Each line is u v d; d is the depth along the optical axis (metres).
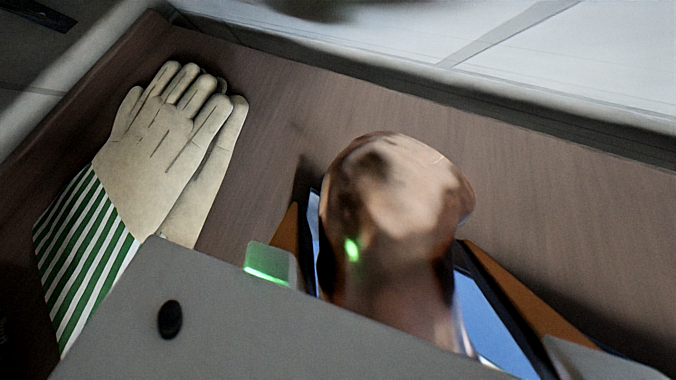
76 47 0.259
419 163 0.081
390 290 0.057
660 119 0.124
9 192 0.222
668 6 0.075
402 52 0.181
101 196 0.192
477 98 0.198
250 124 0.202
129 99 0.254
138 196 0.179
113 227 0.171
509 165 0.129
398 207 0.067
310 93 0.200
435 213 0.066
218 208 0.169
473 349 0.054
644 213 0.105
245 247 0.149
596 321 0.093
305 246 0.073
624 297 0.094
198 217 0.168
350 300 0.060
